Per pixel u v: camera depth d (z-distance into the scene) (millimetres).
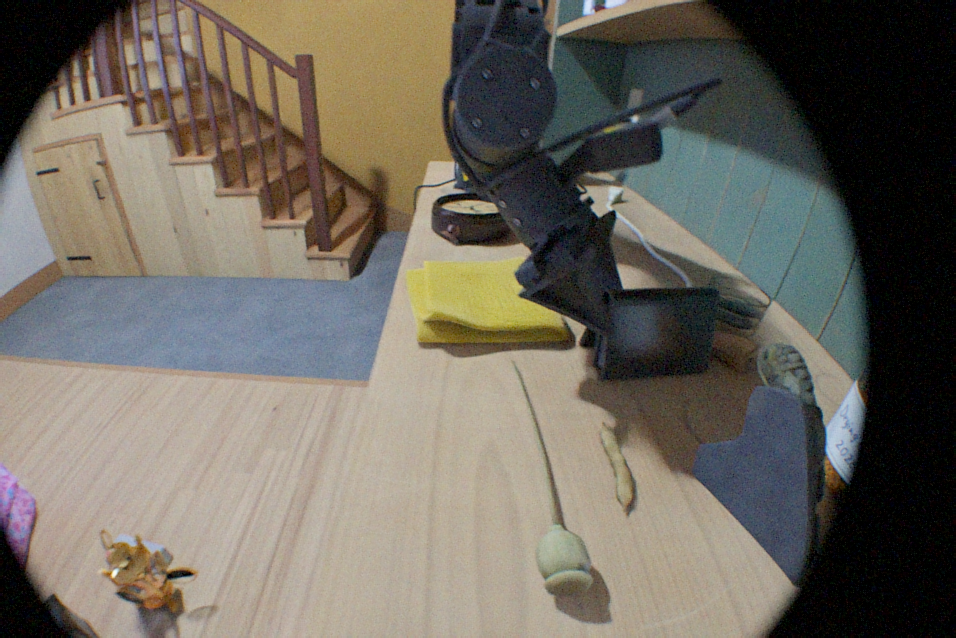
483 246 578
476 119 228
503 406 308
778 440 191
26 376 1695
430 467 261
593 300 295
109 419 1492
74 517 1129
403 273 502
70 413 1509
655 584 195
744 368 342
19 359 1800
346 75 2602
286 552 1091
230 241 2390
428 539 220
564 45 881
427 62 2522
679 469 256
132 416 1510
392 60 2529
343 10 2361
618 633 176
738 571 195
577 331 395
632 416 298
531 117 225
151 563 879
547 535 200
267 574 1037
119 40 1727
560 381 332
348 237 2584
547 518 230
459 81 224
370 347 1905
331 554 212
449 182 839
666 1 376
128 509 1173
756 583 188
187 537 1111
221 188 2213
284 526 1157
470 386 327
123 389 1641
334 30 2437
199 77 2638
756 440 204
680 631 174
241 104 2728
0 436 1372
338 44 2487
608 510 233
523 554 213
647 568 202
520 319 370
